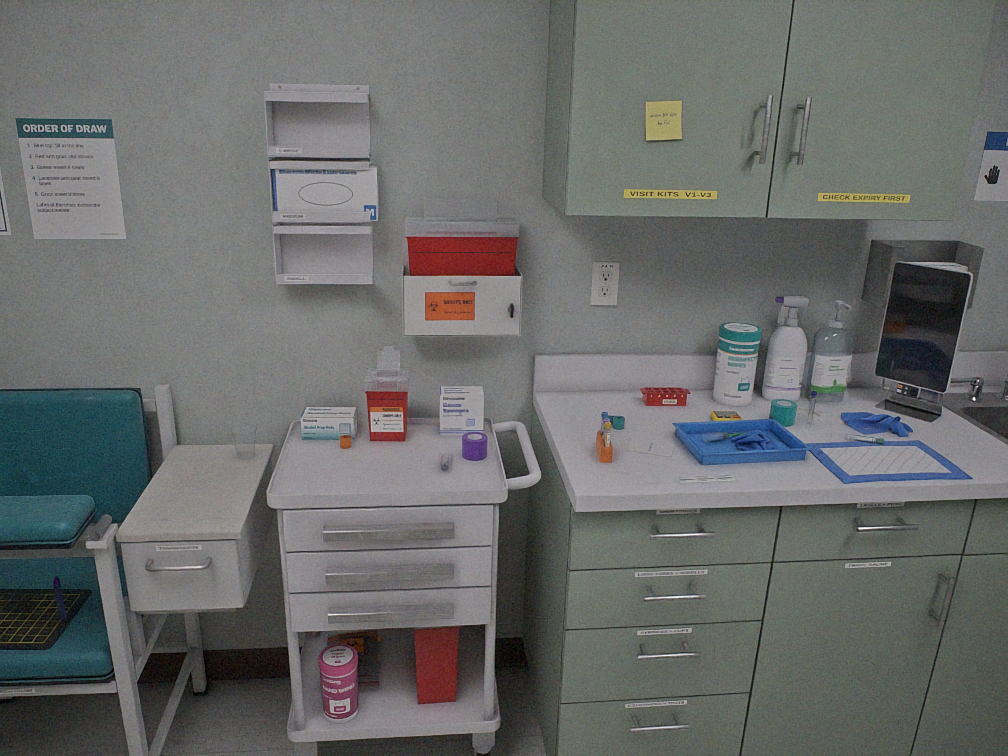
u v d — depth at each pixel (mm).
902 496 1686
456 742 2175
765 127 1643
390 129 1923
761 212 1745
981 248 2068
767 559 1734
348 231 1909
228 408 2114
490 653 1912
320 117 1895
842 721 1915
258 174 1926
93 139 1861
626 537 1678
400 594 1811
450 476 1838
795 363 2096
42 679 1679
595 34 1589
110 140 1866
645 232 2071
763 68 1644
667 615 1756
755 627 1792
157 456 2138
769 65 1643
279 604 2328
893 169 1743
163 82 1837
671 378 2186
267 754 2116
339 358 2100
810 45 1638
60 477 1981
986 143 2084
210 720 2225
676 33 1604
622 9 1579
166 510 1736
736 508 1682
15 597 1855
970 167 2102
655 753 1887
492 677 1939
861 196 1756
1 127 1832
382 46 1860
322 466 1870
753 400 2138
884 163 1737
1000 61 2016
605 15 1579
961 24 1654
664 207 1720
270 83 1859
